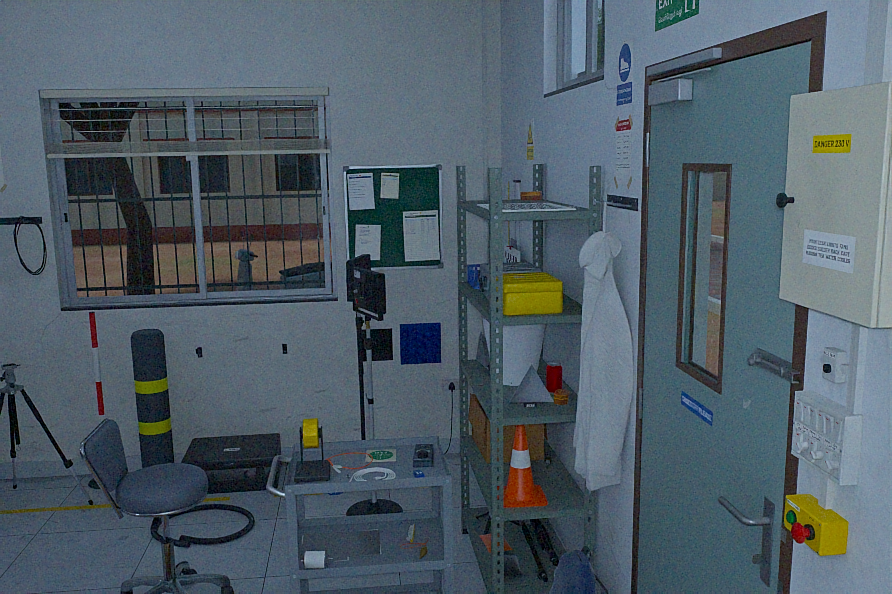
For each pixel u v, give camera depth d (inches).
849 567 59.39
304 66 180.03
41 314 182.93
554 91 138.44
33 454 188.30
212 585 139.29
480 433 141.72
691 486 87.56
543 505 122.81
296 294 192.47
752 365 73.08
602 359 105.97
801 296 57.62
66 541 156.40
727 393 78.23
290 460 111.26
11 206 178.12
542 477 133.72
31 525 163.59
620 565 112.50
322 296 191.93
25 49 172.84
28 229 179.38
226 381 190.49
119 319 185.13
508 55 176.00
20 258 178.88
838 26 58.26
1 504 173.97
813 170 55.52
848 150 51.50
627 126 102.96
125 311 184.96
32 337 183.60
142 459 182.13
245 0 176.19
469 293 136.26
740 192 74.10
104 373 186.89
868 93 49.32
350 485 103.47
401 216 187.99
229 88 179.18
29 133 175.90
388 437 197.50
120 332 185.67
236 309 187.79
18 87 174.01
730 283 76.75
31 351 184.12
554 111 138.95
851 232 51.55
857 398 57.07
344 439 196.31
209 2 175.42
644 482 102.01
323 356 192.10
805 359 64.26
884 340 54.54
